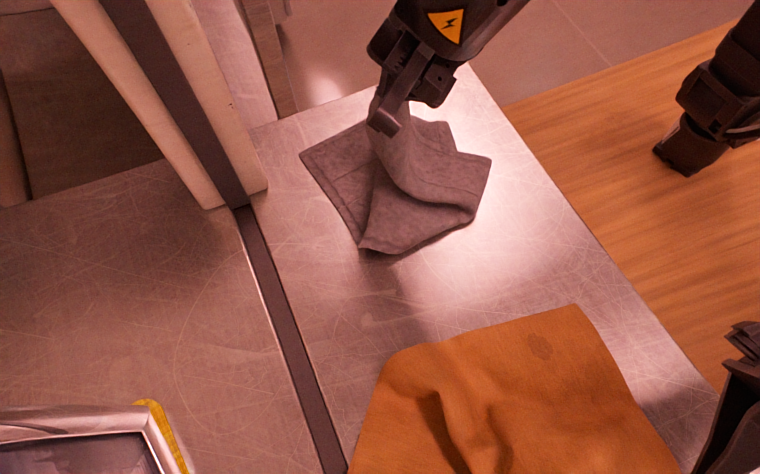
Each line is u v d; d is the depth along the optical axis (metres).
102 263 0.475
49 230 0.493
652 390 0.410
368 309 0.446
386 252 0.456
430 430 0.397
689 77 0.522
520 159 0.514
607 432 0.349
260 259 0.477
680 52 0.702
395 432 0.388
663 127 0.648
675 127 0.595
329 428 0.406
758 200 0.597
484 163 0.497
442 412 0.402
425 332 0.435
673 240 0.577
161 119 0.383
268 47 0.590
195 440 0.403
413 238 0.460
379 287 0.455
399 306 0.447
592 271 0.457
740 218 0.587
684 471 0.385
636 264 0.565
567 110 0.667
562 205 0.488
